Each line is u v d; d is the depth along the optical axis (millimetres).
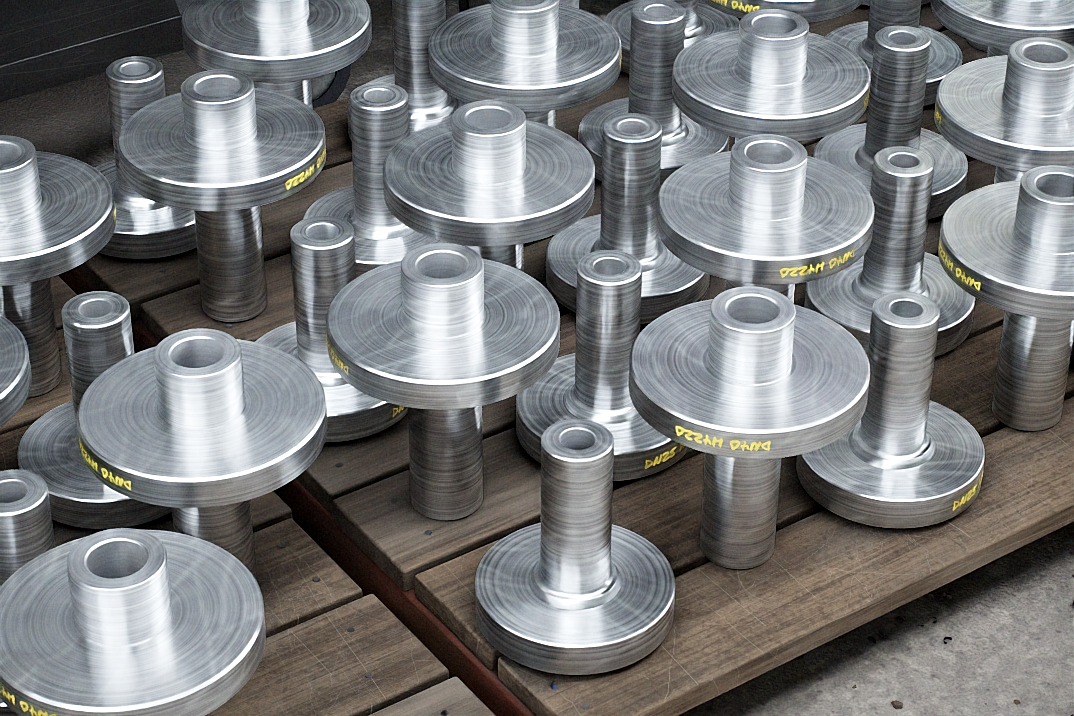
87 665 1476
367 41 2226
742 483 1786
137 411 1701
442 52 2172
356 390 1971
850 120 2109
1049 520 1897
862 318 2065
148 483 1642
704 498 1822
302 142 2030
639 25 2260
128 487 1652
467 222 1928
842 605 1800
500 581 1766
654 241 2130
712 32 2524
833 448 1907
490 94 2126
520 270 2043
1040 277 1857
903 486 1866
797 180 1916
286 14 2204
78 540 1579
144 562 1509
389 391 1748
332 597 1805
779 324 1716
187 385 1661
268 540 1862
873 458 1887
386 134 2120
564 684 1725
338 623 1780
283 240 2236
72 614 1516
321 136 2039
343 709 1702
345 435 1956
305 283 1932
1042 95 2065
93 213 1930
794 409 1708
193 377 1657
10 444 1965
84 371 1837
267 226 2257
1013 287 1849
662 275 2122
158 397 1689
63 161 2001
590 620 1730
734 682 1749
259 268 2105
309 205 2289
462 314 1775
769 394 1723
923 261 2082
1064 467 1946
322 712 1699
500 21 2154
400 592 1852
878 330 1835
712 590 1814
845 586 1819
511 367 1750
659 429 1724
